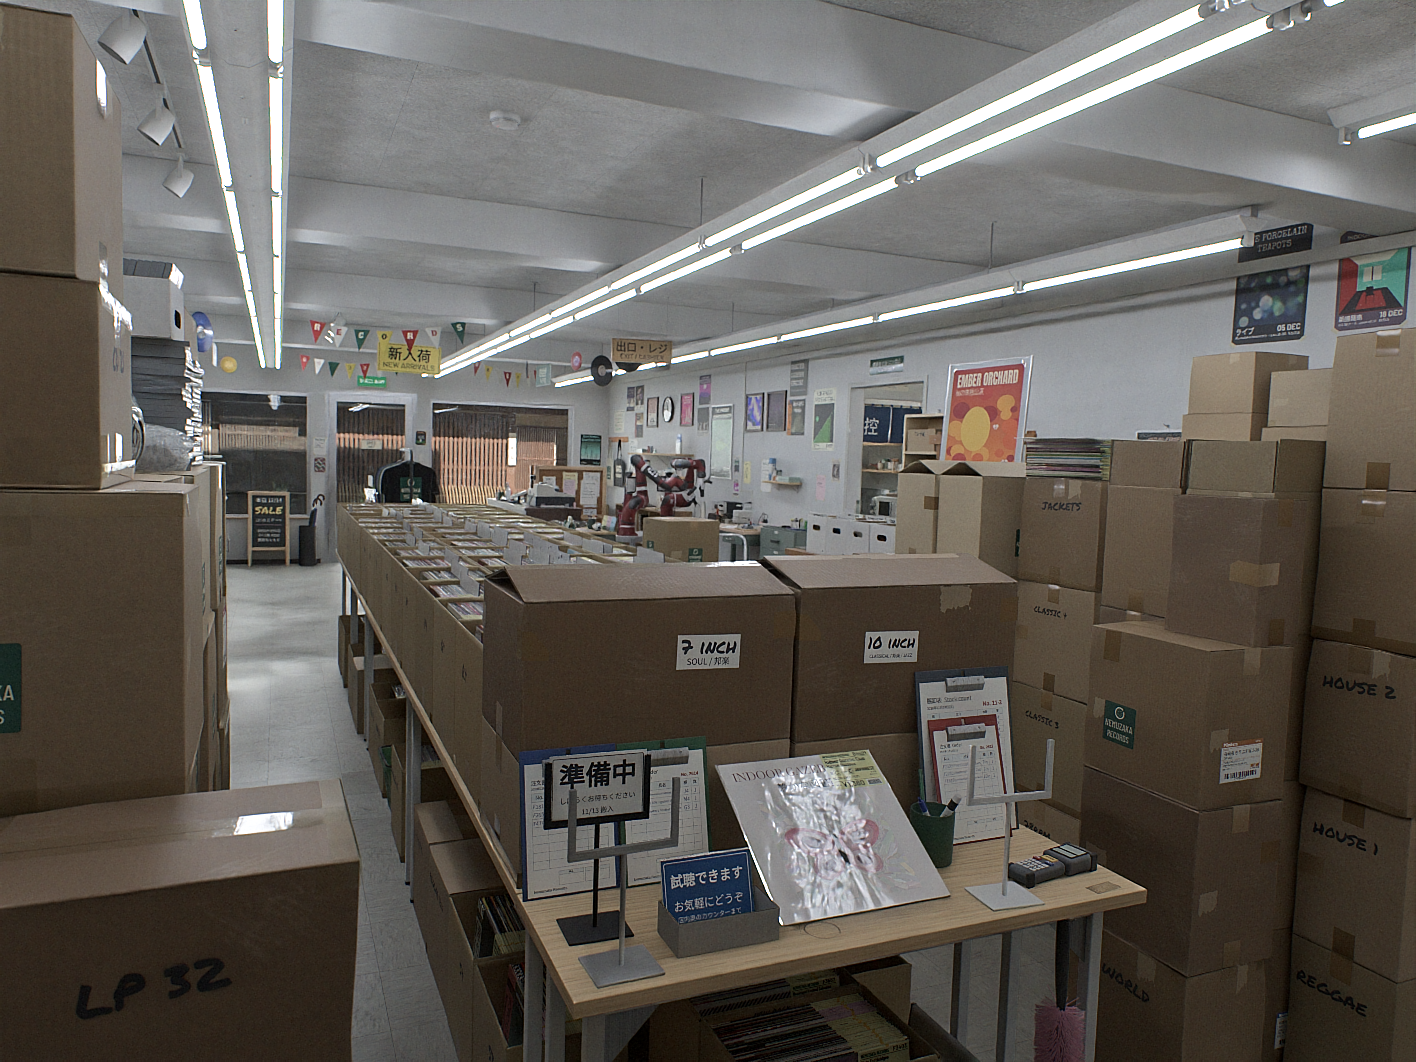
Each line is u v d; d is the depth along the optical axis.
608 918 1.524
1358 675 2.215
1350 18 2.651
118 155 1.266
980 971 2.871
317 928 0.923
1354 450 2.229
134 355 1.784
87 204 1.087
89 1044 0.851
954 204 4.676
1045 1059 1.663
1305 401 3.810
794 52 2.622
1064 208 4.686
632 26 2.443
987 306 6.155
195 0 1.972
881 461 11.198
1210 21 1.937
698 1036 1.772
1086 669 3.065
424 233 4.779
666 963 1.402
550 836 1.606
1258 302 4.565
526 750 1.612
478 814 1.952
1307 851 2.345
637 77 2.594
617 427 13.197
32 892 0.843
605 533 8.416
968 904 1.620
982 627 1.963
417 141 3.971
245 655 6.810
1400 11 2.602
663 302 7.958
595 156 4.097
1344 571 2.252
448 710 2.319
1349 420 2.239
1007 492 3.383
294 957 0.917
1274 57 2.914
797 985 1.917
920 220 5.005
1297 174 3.413
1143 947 2.263
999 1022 1.955
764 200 3.563
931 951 2.980
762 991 1.887
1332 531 2.278
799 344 8.575
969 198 4.562
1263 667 2.170
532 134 3.837
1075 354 5.615
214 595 2.359
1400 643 2.136
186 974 0.879
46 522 1.033
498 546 3.980
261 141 2.907
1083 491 3.076
